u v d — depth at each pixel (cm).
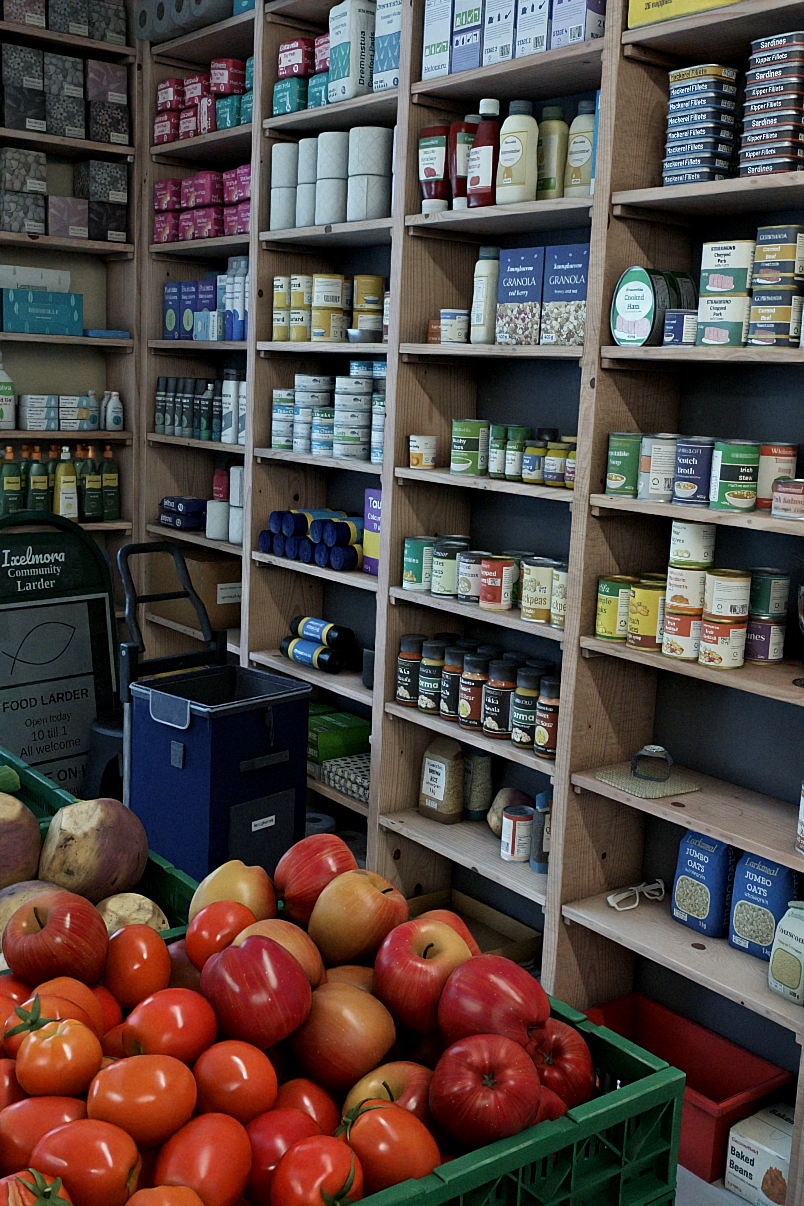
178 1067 77.6
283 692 291.7
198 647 388.3
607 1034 94.8
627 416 232.5
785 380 221.9
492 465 253.4
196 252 351.8
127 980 98.5
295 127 304.0
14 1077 81.7
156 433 362.7
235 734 282.5
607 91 219.3
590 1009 250.0
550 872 244.5
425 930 95.1
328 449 298.4
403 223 266.4
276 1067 96.2
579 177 239.2
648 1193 89.8
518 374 275.0
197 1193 73.0
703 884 231.8
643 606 223.4
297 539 310.2
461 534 289.8
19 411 353.1
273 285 316.3
